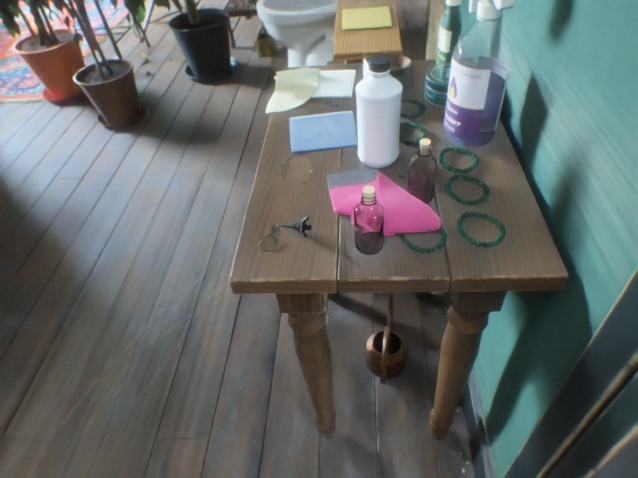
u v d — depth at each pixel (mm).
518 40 763
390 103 649
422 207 631
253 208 696
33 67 2513
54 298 1592
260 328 1435
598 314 519
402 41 2939
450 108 740
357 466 1120
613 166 481
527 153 733
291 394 1269
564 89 594
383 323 1413
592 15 517
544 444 652
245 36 3214
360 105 666
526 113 734
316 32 2248
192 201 1921
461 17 1188
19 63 3174
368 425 1191
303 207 688
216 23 2552
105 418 1260
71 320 1516
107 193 2009
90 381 1346
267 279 592
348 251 616
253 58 2930
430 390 1246
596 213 519
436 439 1152
